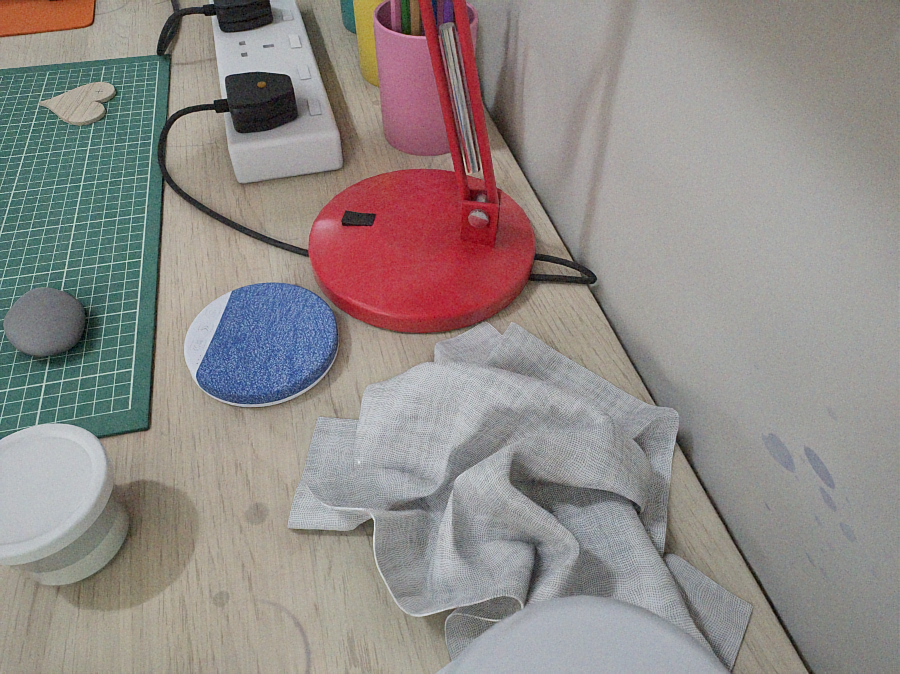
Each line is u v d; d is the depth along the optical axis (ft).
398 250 1.459
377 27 1.624
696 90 1.054
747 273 1.017
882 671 0.898
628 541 1.027
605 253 1.486
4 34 2.233
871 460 0.847
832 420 0.900
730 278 1.060
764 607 1.046
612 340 1.403
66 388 1.287
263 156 1.680
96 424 1.235
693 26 1.031
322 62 2.161
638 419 1.207
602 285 1.533
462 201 1.412
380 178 1.664
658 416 1.192
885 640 0.882
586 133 1.465
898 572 0.838
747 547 1.157
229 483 1.171
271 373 1.269
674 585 0.997
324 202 1.689
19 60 2.137
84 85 1.999
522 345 1.322
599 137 1.408
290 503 1.149
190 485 1.168
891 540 0.840
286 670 0.976
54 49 2.188
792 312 0.937
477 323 1.428
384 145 1.859
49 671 0.970
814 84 0.822
